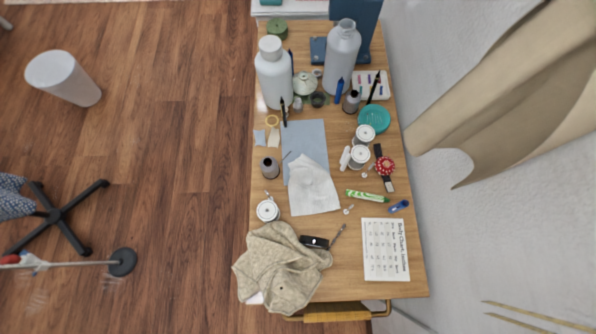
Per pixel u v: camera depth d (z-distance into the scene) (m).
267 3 0.909
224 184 1.539
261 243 0.566
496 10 0.397
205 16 2.012
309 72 0.761
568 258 0.299
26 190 1.504
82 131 1.644
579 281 0.288
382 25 0.931
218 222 1.460
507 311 0.392
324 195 0.646
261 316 1.301
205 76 1.812
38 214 1.298
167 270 1.367
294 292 0.463
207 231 1.442
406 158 0.751
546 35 0.211
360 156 0.631
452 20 0.511
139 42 1.908
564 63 0.247
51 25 1.951
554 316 0.318
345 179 0.675
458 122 0.320
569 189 0.296
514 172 0.372
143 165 1.572
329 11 0.673
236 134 1.657
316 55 0.798
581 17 0.187
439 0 0.555
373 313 0.615
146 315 1.293
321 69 0.799
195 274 1.363
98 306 1.303
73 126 1.656
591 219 0.274
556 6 0.204
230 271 1.371
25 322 1.273
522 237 0.361
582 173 0.282
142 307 1.305
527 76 0.235
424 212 0.650
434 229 0.602
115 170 1.557
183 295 1.327
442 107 0.337
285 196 0.656
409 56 0.712
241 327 1.282
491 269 0.423
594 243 0.272
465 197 0.485
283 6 0.919
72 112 1.692
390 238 0.623
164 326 1.278
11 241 1.404
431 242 0.618
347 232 0.628
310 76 0.744
